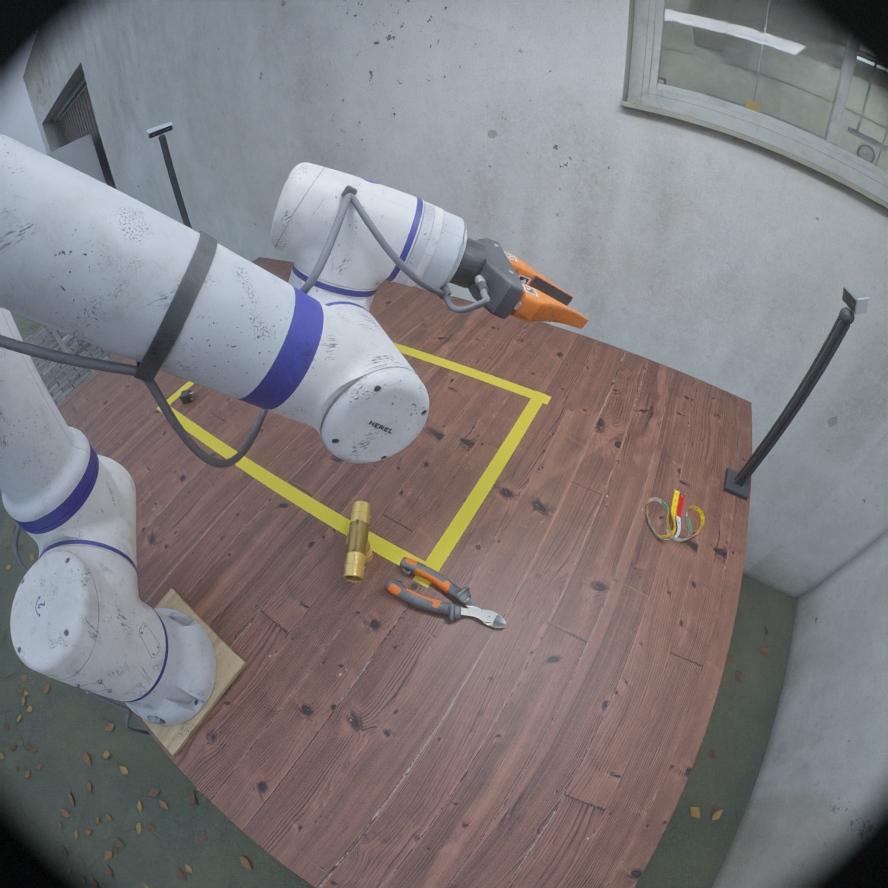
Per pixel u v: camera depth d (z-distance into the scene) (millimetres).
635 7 475
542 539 674
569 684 513
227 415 898
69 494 354
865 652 694
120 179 1936
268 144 1217
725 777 877
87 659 292
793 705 913
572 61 620
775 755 832
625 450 793
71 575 319
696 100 577
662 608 575
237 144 1280
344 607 604
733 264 757
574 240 967
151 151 1563
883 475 753
